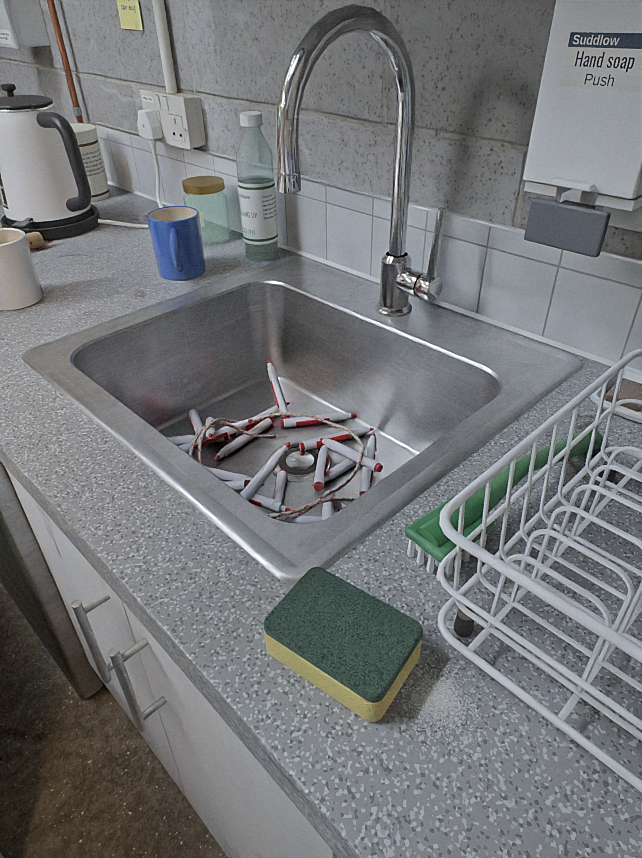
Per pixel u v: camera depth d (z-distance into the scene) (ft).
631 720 1.015
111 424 2.118
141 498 1.826
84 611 2.441
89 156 4.216
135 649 2.295
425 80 2.489
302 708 1.287
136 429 2.100
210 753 2.365
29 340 2.666
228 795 2.457
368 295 2.969
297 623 1.335
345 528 1.696
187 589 1.546
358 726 1.255
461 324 2.696
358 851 1.080
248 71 3.196
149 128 3.720
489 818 1.118
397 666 1.247
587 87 1.747
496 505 1.771
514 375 2.338
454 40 2.334
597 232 1.883
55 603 3.685
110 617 2.715
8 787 3.955
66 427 2.131
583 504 1.510
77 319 2.828
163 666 2.317
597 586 1.531
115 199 4.417
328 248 3.279
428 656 1.380
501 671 1.348
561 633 1.336
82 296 3.039
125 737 4.183
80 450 2.023
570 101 1.795
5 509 3.177
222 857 3.610
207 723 2.173
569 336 2.472
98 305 2.950
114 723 4.263
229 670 1.362
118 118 4.327
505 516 1.435
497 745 1.221
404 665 1.281
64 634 3.845
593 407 2.166
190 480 1.874
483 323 2.716
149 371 2.899
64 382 2.351
